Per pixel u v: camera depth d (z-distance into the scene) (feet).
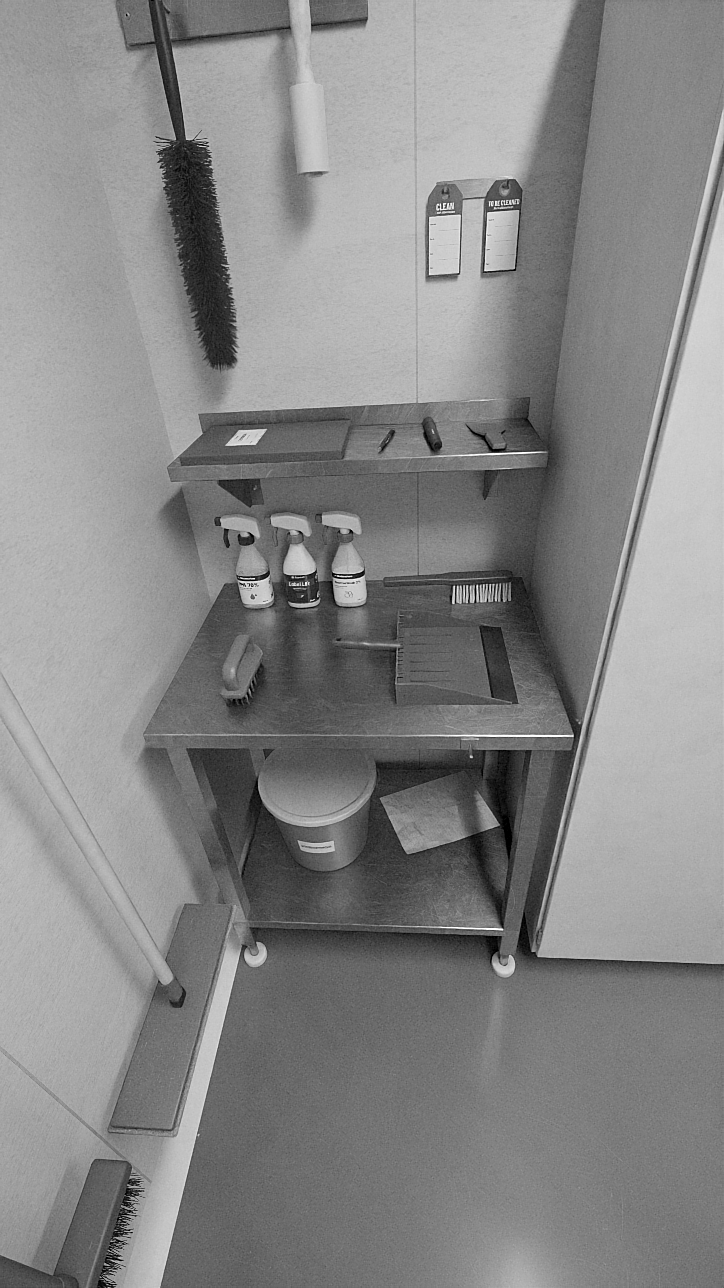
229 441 3.619
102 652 3.192
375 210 3.239
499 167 3.094
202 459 3.400
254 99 2.998
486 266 3.332
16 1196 2.468
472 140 3.036
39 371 2.679
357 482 4.189
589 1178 3.715
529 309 3.474
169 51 2.741
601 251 2.710
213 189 3.082
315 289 3.487
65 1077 2.818
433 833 5.096
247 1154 3.920
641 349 2.250
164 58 2.746
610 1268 3.389
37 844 2.629
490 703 3.257
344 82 2.937
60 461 2.831
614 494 2.570
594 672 2.887
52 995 2.725
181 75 2.962
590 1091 4.088
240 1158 3.905
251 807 6.033
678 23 1.912
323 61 2.896
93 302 3.140
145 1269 3.475
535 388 3.734
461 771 5.667
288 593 4.216
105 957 3.190
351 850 4.773
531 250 3.301
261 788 4.552
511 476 4.088
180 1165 3.883
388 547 4.485
